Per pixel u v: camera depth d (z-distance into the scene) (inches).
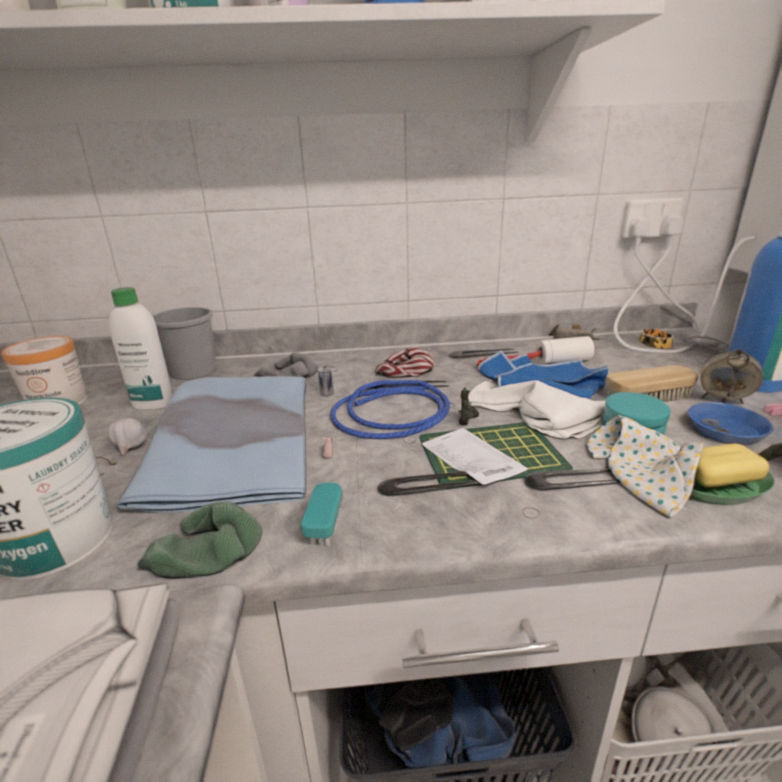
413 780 30.01
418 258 39.62
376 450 26.97
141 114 33.94
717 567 21.83
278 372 37.28
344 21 24.40
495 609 21.77
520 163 37.24
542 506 22.12
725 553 20.20
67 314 39.14
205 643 16.28
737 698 40.43
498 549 19.76
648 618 22.90
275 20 24.10
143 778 12.70
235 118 34.41
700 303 43.40
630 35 34.42
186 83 33.40
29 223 36.12
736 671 38.37
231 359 40.82
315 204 37.24
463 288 40.99
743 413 28.13
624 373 31.32
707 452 22.44
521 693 38.84
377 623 21.51
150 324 30.73
